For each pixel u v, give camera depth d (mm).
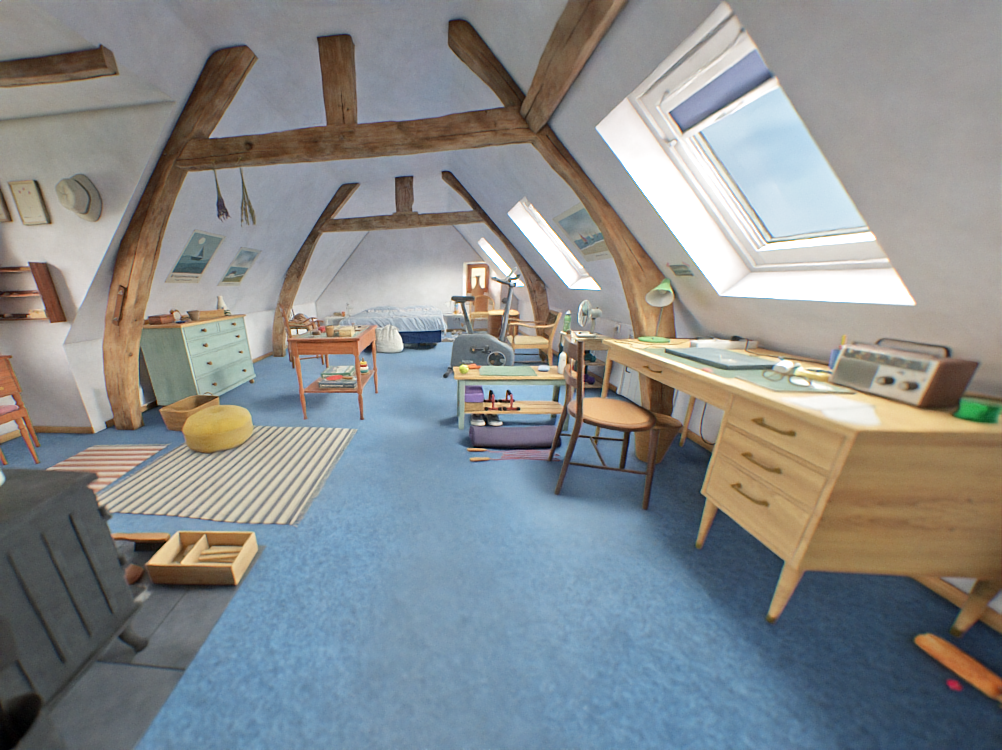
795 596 1154
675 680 929
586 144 1664
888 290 1088
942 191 776
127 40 1524
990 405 801
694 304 1934
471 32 1709
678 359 1517
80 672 872
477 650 1023
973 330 928
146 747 833
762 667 952
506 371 2481
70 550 859
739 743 801
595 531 1481
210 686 956
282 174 3198
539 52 1465
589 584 1228
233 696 931
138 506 1763
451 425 2624
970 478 836
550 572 1284
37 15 1284
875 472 857
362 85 2235
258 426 2725
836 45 742
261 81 2151
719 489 1237
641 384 2253
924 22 630
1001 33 577
